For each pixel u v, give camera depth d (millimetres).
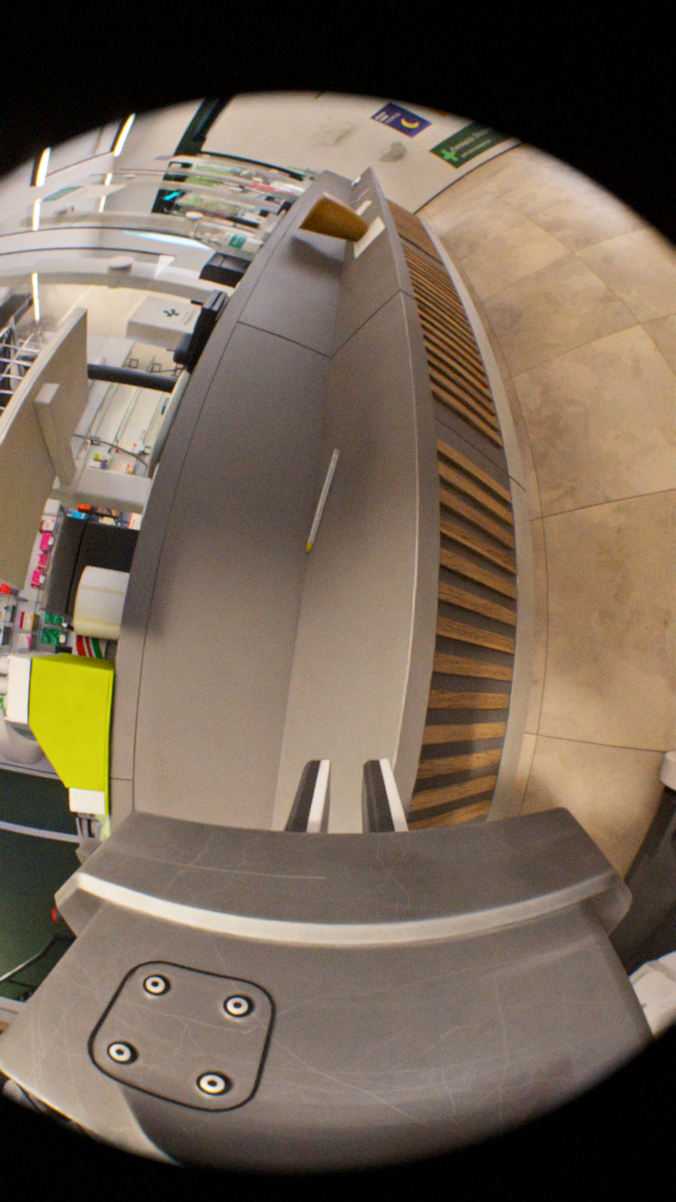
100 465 2145
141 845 51
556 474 724
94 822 1923
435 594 273
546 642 749
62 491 355
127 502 400
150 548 362
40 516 318
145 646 360
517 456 758
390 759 255
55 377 208
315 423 463
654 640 466
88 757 320
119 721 343
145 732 356
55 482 352
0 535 222
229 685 401
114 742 339
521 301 687
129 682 350
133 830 55
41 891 1979
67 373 229
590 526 636
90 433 2124
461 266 928
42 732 297
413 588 264
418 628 263
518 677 684
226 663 400
